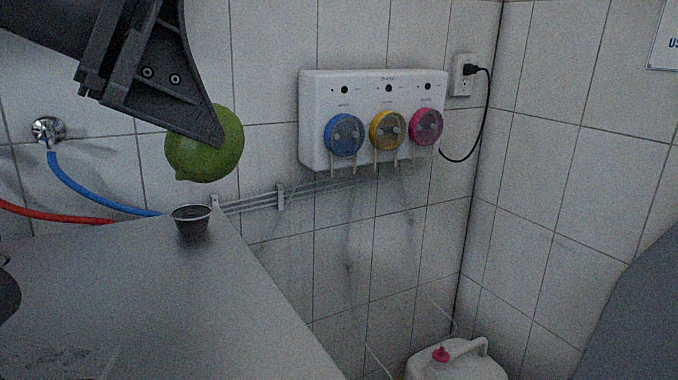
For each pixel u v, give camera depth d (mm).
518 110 1193
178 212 730
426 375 1268
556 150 1111
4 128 708
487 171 1323
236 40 853
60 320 505
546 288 1199
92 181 803
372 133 961
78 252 656
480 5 1146
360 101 935
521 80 1171
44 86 718
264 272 620
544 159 1145
